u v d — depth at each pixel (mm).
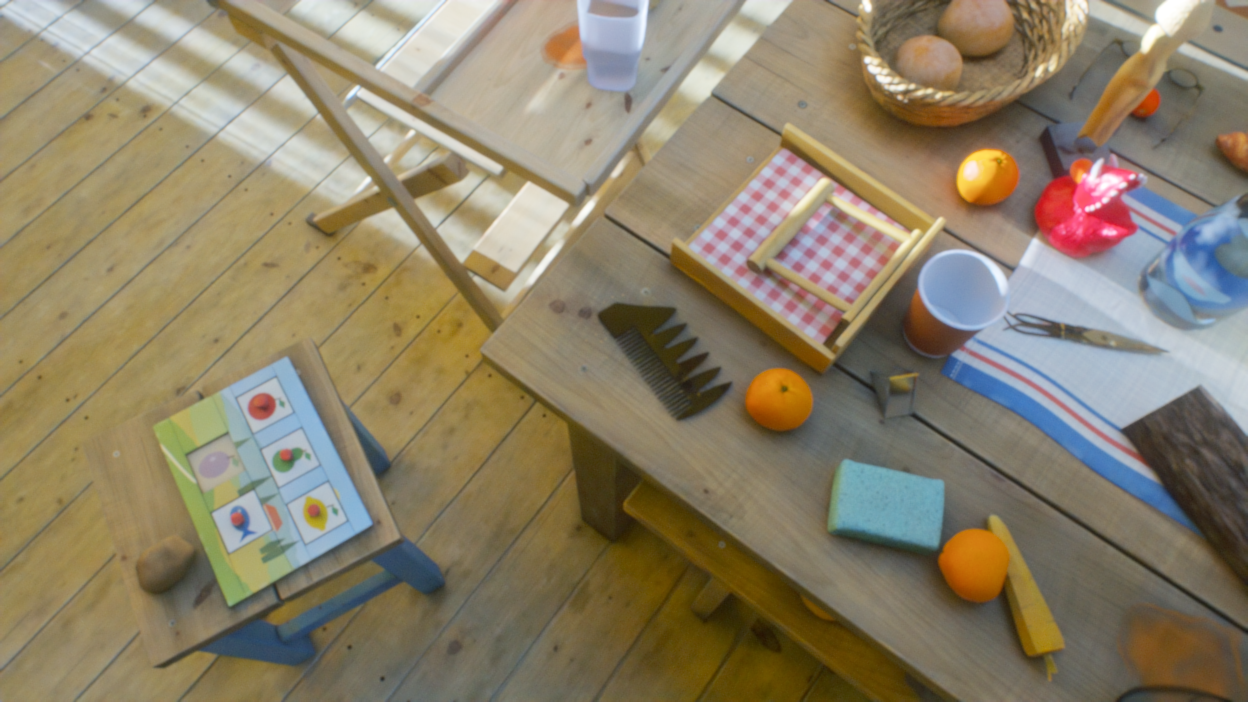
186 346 1645
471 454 1561
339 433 1105
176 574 1003
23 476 1540
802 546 741
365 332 1660
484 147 904
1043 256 858
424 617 1445
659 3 1005
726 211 849
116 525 1055
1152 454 757
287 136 1848
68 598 1454
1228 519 715
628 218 876
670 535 1054
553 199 1440
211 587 1026
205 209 1772
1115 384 803
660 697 1395
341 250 1734
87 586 1467
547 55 971
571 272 850
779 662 1418
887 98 889
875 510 724
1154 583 730
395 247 1737
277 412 1106
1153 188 894
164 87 1901
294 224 1758
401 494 1530
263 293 1693
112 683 1400
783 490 761
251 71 1920
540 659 1418
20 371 1623
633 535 1502
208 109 1876
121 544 1046
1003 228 873
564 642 1429
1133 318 832
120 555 1040
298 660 1391
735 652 1424
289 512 1055
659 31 987
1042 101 940
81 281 1702
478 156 1128
